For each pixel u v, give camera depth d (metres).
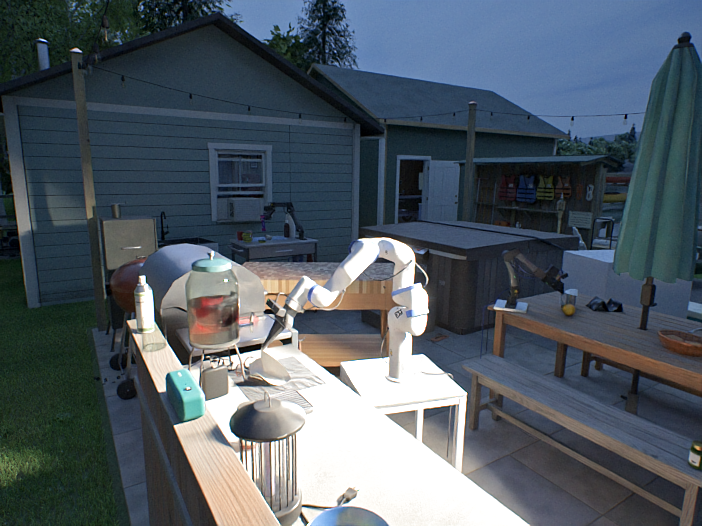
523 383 2.805
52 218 5.565
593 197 8.354
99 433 2.974
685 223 2.637
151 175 6.075
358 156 7.724
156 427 1.407
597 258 4.310
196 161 6.352
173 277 2.327
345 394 1.638
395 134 10.856
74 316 5.265
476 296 4.859
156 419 1.390
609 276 4.154
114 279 3.445
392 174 11.016
